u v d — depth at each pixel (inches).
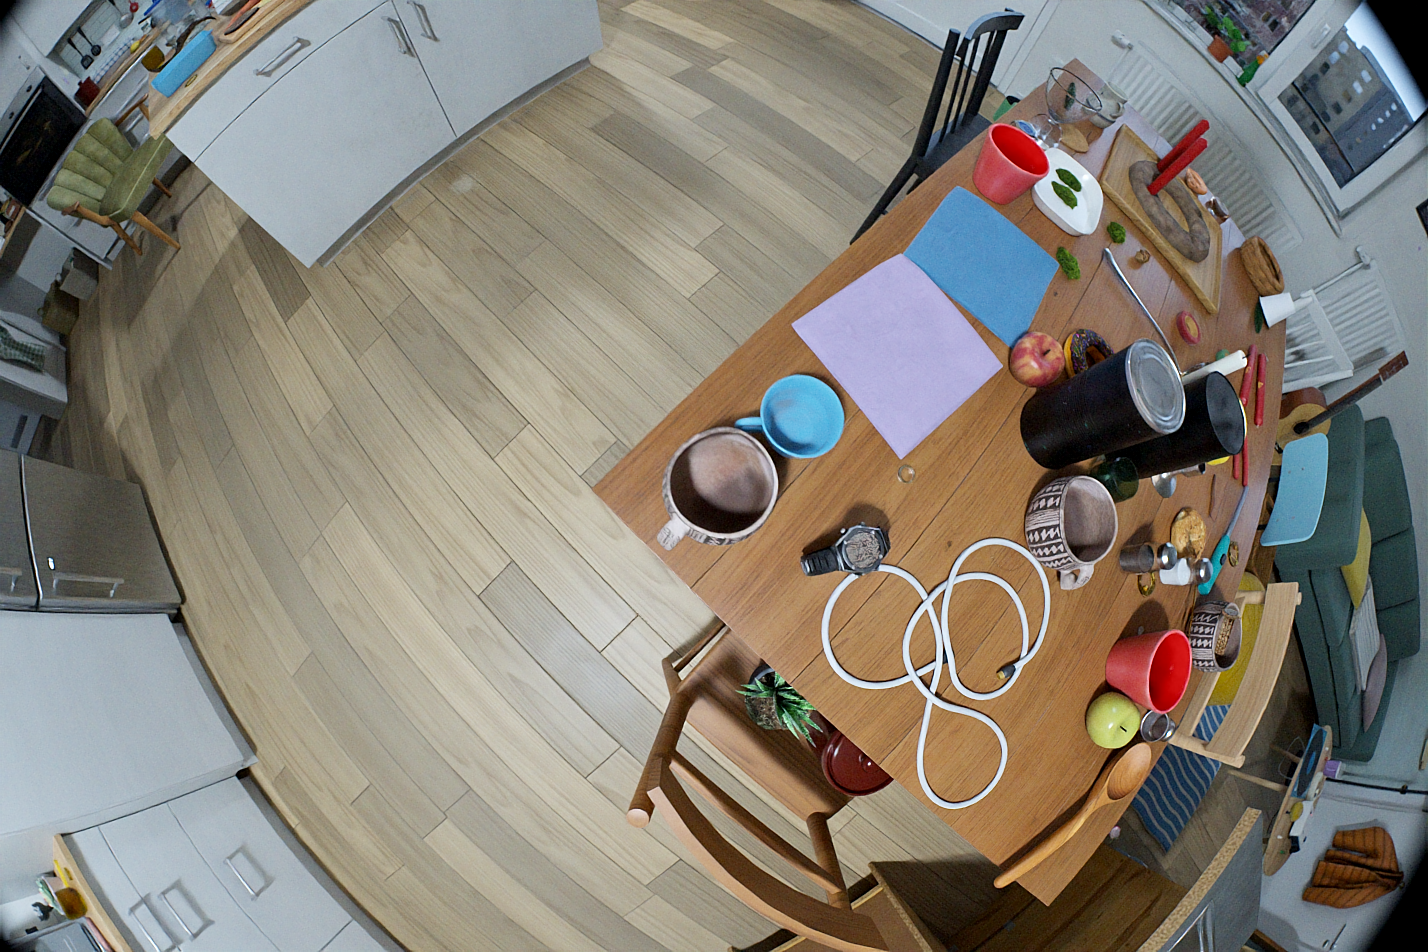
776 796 29.21
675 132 58.93
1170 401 14.05
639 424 51.67
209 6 23.61
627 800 44.98
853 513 21.04
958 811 18.61
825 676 19.84
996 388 22.18
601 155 58.06
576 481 50.57
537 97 60.47
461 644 47.49
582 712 46.58
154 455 50.32
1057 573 20.62
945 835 44.02
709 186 57.18
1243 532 21.04
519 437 51.29
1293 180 26.22
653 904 42.64
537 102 60.24
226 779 37.48
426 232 55.94
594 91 60.60
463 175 57.64
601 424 51.62
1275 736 43.21
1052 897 17.27
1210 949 10.56
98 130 31.25
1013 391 22.18
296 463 50.48
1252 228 37.68
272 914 27.79
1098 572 20.62
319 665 46.43
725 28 64.19
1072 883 35.95
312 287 54.72
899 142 59.70
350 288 54.57
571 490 50.41
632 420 51.73
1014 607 20.34
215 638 46.20
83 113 25.95
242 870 29.29
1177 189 24.80
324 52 30.17
